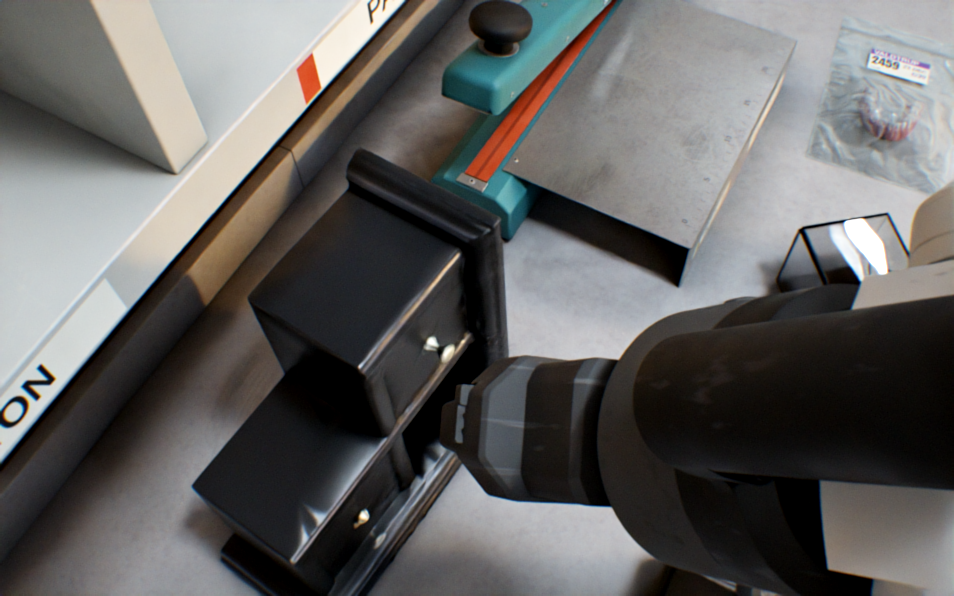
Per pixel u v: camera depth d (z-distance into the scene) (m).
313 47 0.288
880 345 0.144
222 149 0.268
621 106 0.772
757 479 0.204
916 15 0.909
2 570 0.630
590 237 0.769
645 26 0.828
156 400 0.703
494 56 0.652
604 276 0.746
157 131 0.242
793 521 0.207
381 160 0.523
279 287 0.503
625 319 0.723
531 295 0.740
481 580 0.613
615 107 0.771
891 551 0.170
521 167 0.739
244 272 0.767
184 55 0.287
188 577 0.623
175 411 0.697
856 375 0.146
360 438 0.551
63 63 0.238
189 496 0.657
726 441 0.181
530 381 0.323
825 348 0.156
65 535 0.643
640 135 0.752
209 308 0.749
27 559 0.634
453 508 0.643
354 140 0.845
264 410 0.567
